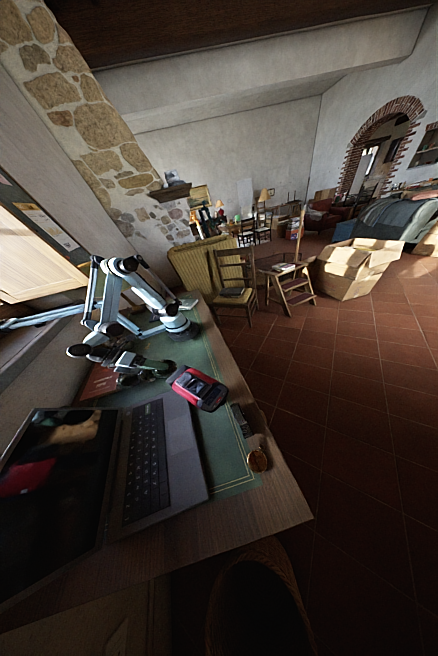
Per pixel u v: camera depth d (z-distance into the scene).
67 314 0.496
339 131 4.957
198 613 0.553
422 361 1.087
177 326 0.683
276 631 0.496
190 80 2.887
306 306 1.848
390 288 1.803
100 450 0.383
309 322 1.619
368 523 0.629
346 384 1.065
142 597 0.519
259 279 2.383
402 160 4.071
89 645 0.381
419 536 0.586
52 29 1.292
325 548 0.604
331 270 1.726
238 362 1.392
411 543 0.579
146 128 4.469
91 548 0.276
